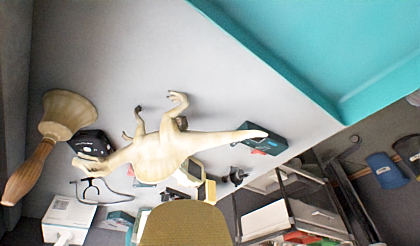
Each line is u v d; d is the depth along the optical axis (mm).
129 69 282
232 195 1289
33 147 409
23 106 311
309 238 1089
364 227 1464
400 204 1846
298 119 362
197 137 263
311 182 1315
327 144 1855
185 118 335
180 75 290
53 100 301
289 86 308
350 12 230
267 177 1325
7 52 214
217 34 248
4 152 336
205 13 186
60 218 541
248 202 1435
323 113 352
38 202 608
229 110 343
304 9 227
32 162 251
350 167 2166
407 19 236
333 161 1841
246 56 270
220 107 337
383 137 1793
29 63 269
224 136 248
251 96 321
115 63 275
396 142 1827
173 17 233
